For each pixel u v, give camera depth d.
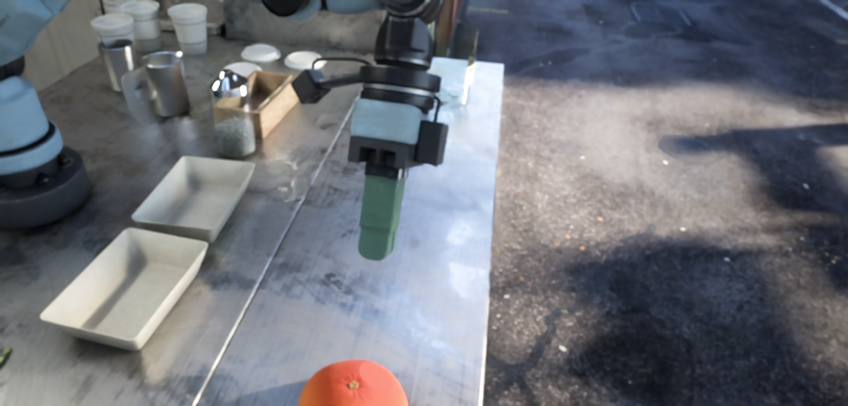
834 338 1.900
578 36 4.226
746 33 4.401
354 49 1.326
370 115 0.443
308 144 0.971
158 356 0.605
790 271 2.167
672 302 2.016
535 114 3.169
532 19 4.514
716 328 1.922
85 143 0.955
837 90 3.565
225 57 1.271
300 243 0.761
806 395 1.713
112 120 1.022
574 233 2.318
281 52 1.303
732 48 4.122
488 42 4.064
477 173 0.912
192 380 0.582
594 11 4.736
